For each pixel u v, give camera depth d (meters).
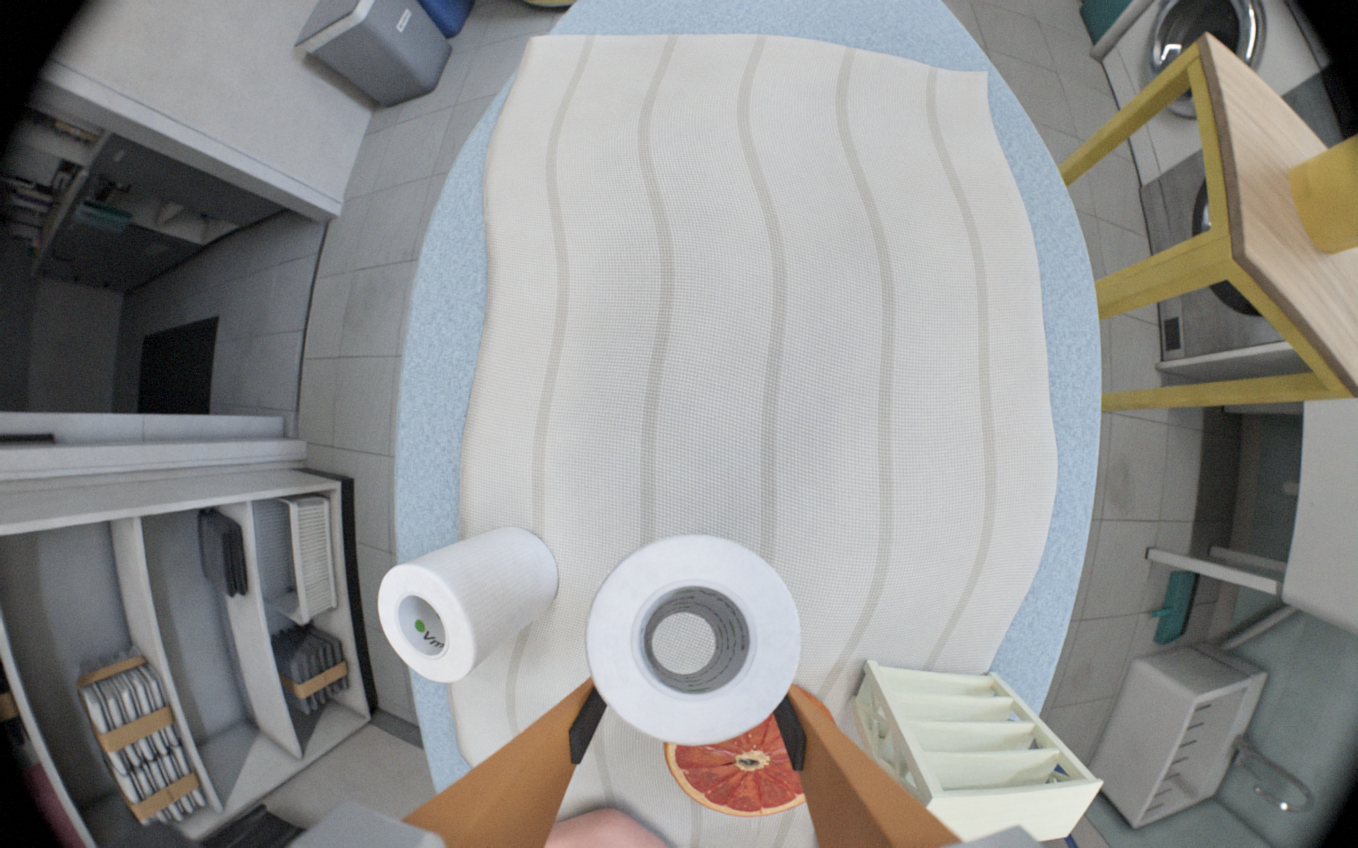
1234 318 0.567
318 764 0.861
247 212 1.131
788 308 0.187
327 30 0.705
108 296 1.567
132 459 0.573
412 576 0.129
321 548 1.122
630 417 0.196
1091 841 0.647
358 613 1.219
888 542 0.184
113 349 1.703
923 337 0.180
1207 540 0.853
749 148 0.187
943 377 0.179
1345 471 0.265
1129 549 0.916
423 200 1.177
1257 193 0.143
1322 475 0.320
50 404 1.160
